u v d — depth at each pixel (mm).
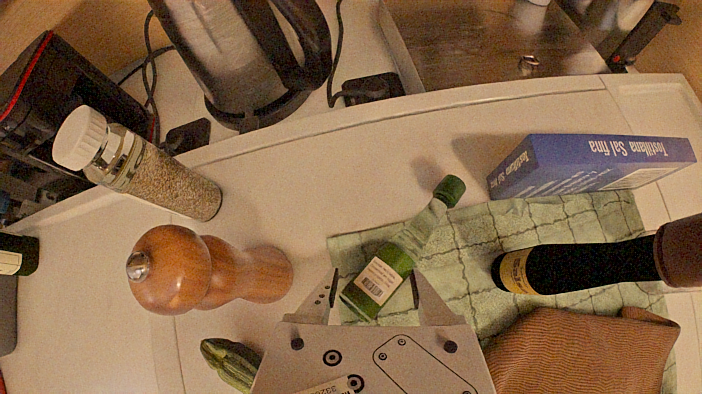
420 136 235
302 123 252
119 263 245
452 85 259
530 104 234
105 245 254
